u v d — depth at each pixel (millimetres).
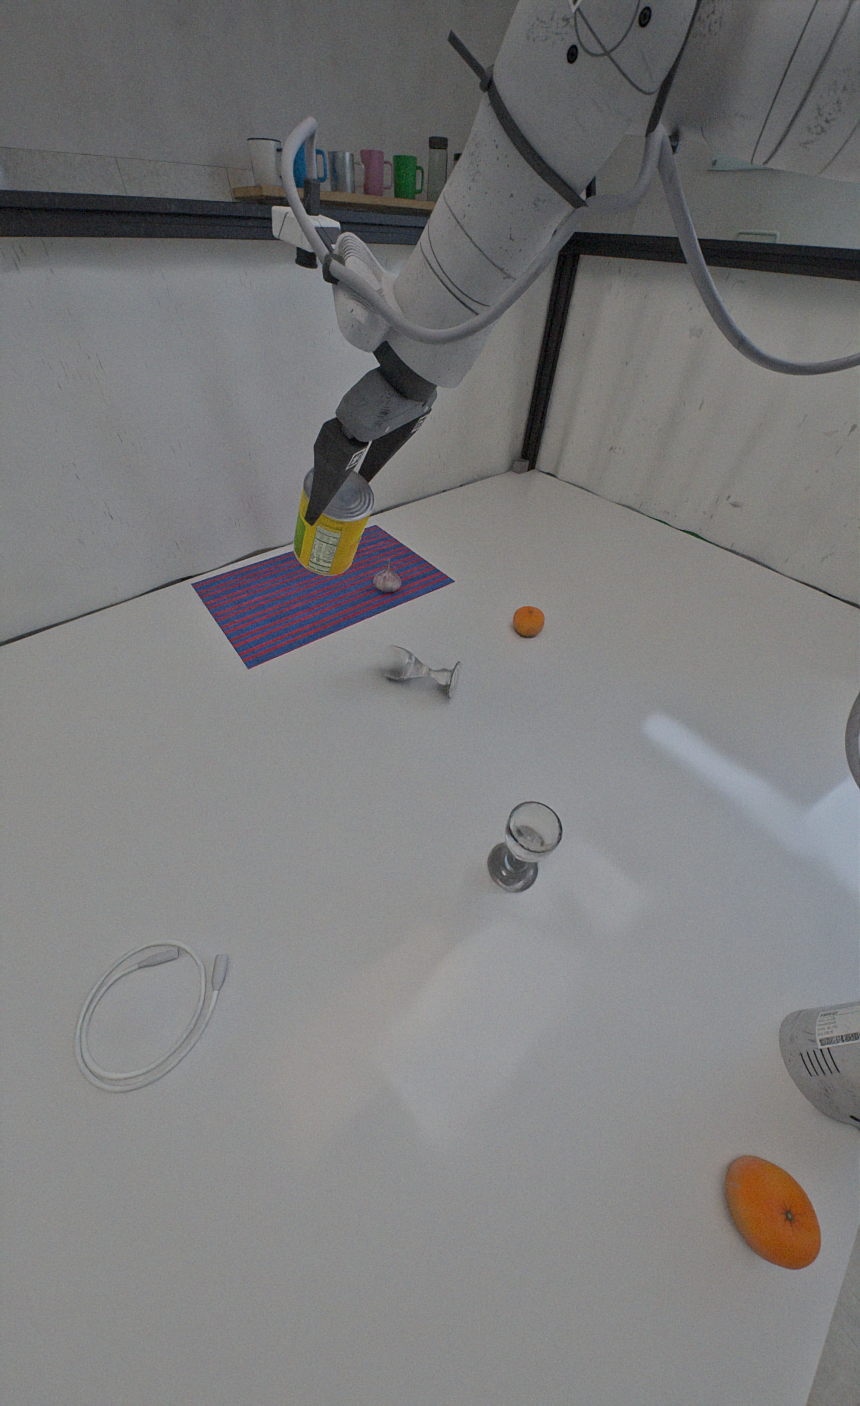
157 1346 289
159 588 1210
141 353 672
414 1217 337
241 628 825
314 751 643
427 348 287
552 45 171
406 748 653
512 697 732
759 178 1208
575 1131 374
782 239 1233
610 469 1251
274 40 1080
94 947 458
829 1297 311
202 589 906
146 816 563
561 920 496
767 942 485
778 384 899
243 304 723
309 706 702
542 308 1131
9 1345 285
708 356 959
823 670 810
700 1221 338
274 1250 322
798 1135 374
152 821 559
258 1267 316
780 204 1202
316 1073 396
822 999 447
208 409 784
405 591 926
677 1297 311
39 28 865
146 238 602
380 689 733
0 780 589
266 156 1104
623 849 557
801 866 547
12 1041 400
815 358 833
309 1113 377
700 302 930
